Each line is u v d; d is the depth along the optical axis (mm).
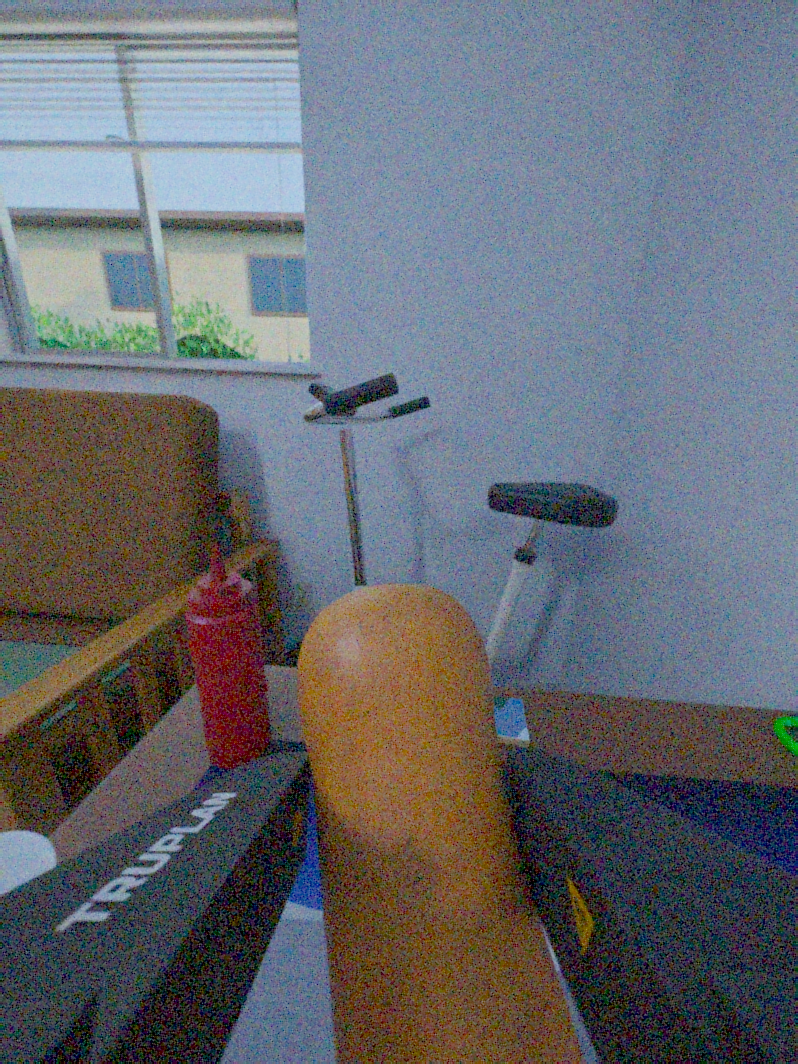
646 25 852
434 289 1042
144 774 318
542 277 1015
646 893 50
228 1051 182
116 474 934
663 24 850
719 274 696
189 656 897
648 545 871
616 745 371
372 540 1283
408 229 1003
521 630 1348
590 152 927
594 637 1126
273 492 1256
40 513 951
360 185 981
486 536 1250
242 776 86
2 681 789
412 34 885
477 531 1247
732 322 656
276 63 945
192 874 54
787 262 555
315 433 1186
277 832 74
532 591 1298
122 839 63
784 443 541
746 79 660
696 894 50
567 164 938
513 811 94
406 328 1076
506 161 945
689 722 405
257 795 77
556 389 1097
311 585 1353
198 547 984
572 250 991
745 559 596
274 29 935
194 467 953
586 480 1170
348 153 963
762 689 551
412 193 979
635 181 938
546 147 931
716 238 710
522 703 409
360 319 1078
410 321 1070
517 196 965
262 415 1181
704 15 791
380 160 962
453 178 963
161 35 1001
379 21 882
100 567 950
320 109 940
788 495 530
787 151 568
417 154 953
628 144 918
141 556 942
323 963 213
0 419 944
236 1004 56
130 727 851
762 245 603
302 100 937
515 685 1408
